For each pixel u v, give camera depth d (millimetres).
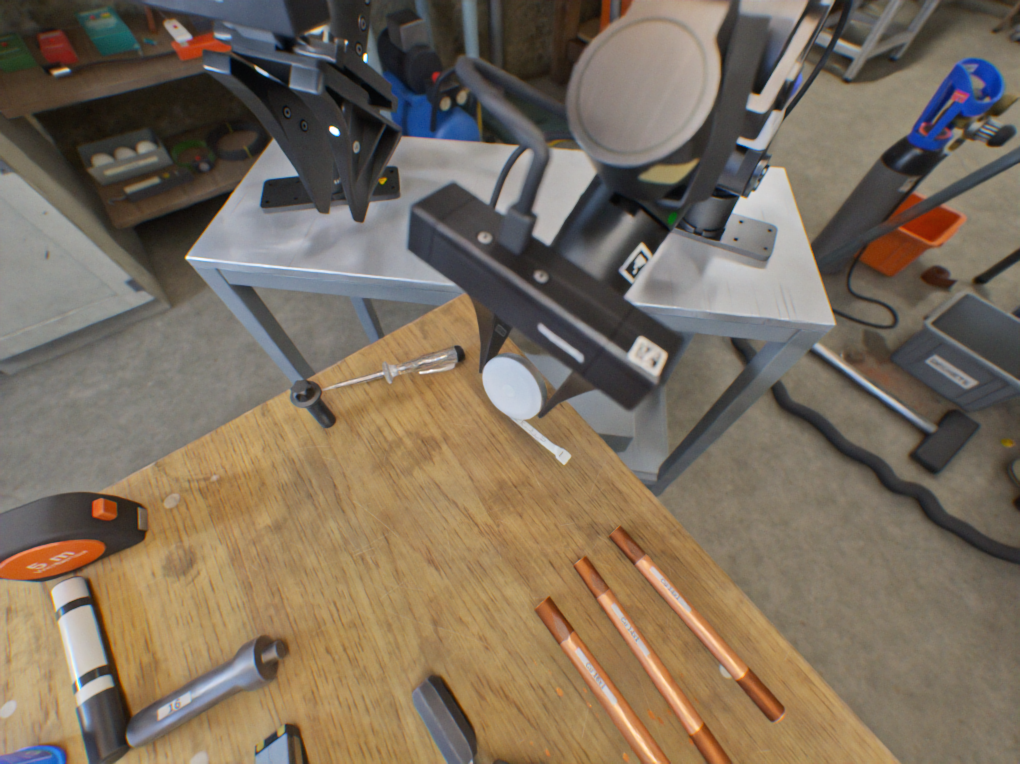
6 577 324
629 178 186
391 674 326
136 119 1534
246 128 1627
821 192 1903
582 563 355
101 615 346
